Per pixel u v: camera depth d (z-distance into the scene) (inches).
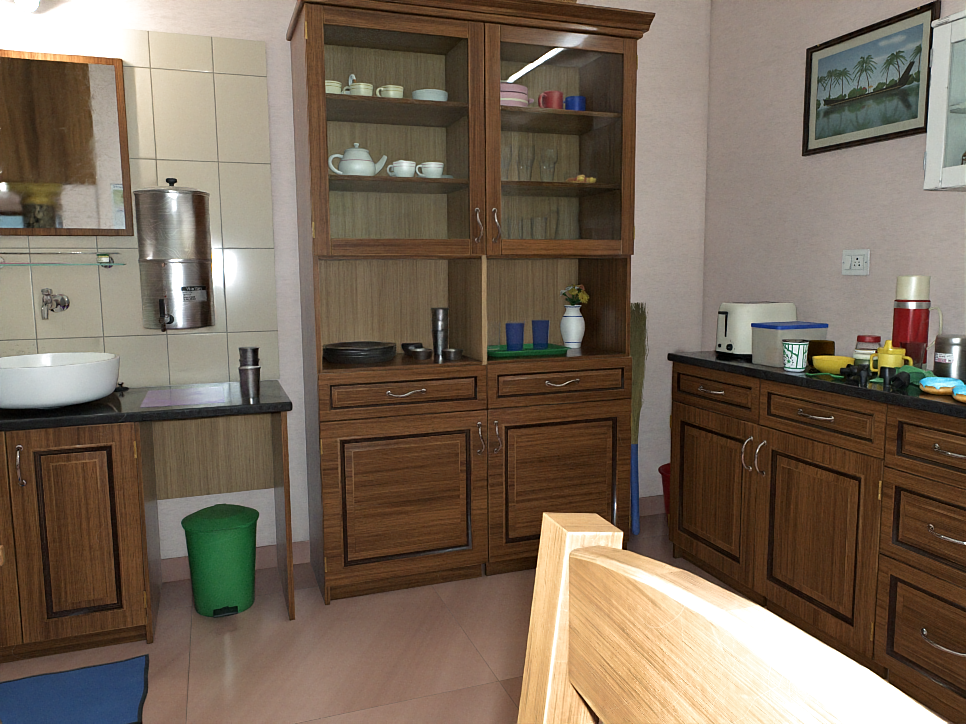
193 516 96.57
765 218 117.06
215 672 82.85
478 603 99.21
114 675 82.09
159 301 89.58
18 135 94.34
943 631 70.91
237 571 95.94
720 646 10.82
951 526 69.58
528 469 106.12
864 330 100.33
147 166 100.32
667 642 12.22
